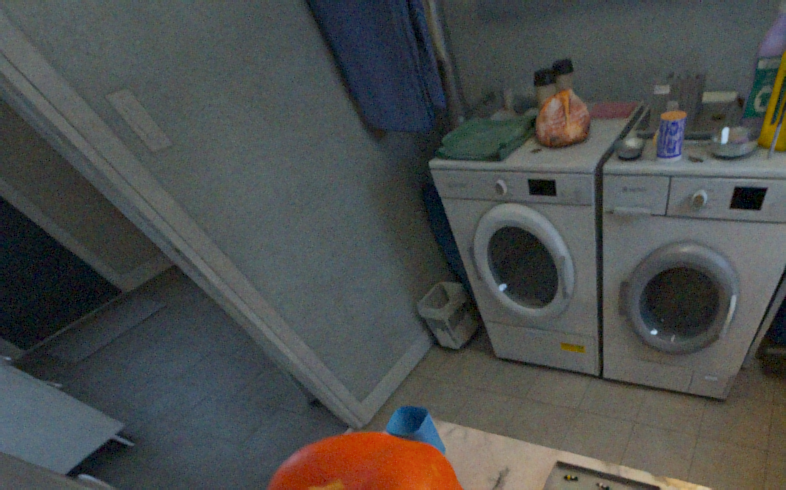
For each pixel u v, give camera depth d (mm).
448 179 1315
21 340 2664
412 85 1332
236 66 1124
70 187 2687
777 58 1029
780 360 1910
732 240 1168
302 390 1950
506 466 607
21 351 2676
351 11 1217
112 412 2219
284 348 1473
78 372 2493
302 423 2004
